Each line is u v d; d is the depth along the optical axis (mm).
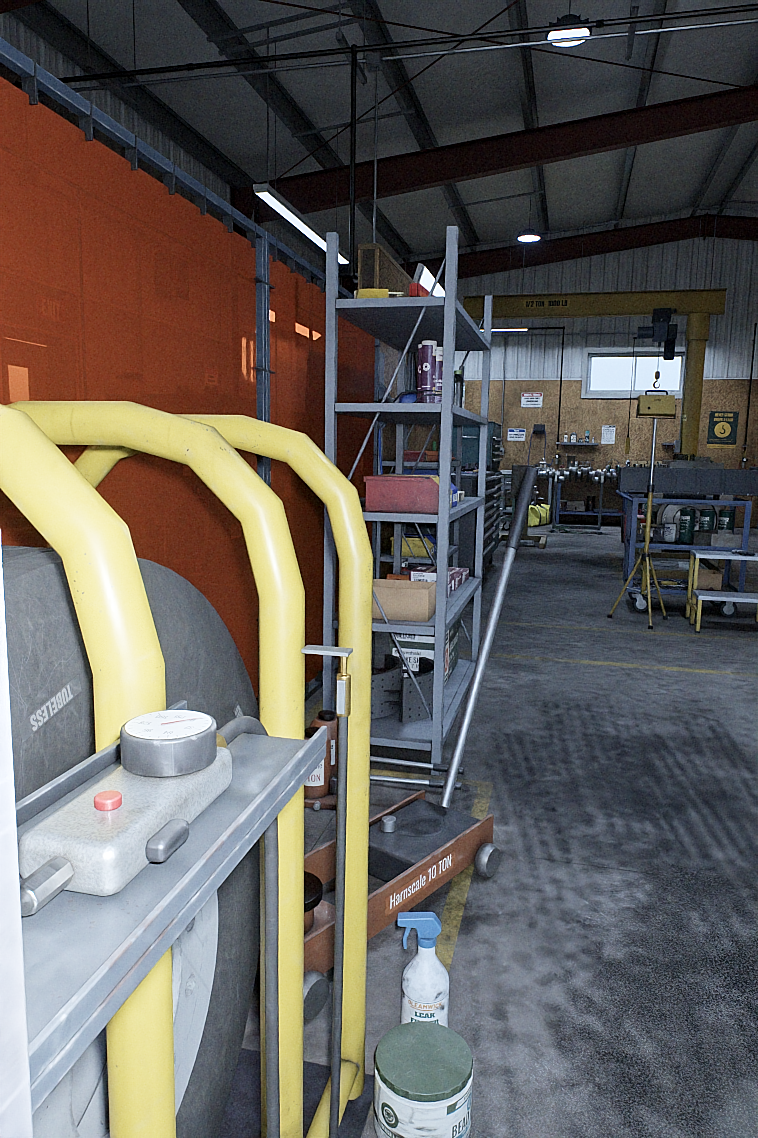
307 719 3415
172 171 1849
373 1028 1594
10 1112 84
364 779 1299
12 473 585
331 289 2691
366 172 9170
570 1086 1457
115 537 591
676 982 1750
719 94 8192
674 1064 1514
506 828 2455
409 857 1998
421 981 1495
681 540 6129
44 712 713
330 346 2720
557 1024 1614
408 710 3042
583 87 8083
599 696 3816
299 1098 1027
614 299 10109
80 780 501
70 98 1473
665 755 3078
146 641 600
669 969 1794
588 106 8533
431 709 3125
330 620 2862
